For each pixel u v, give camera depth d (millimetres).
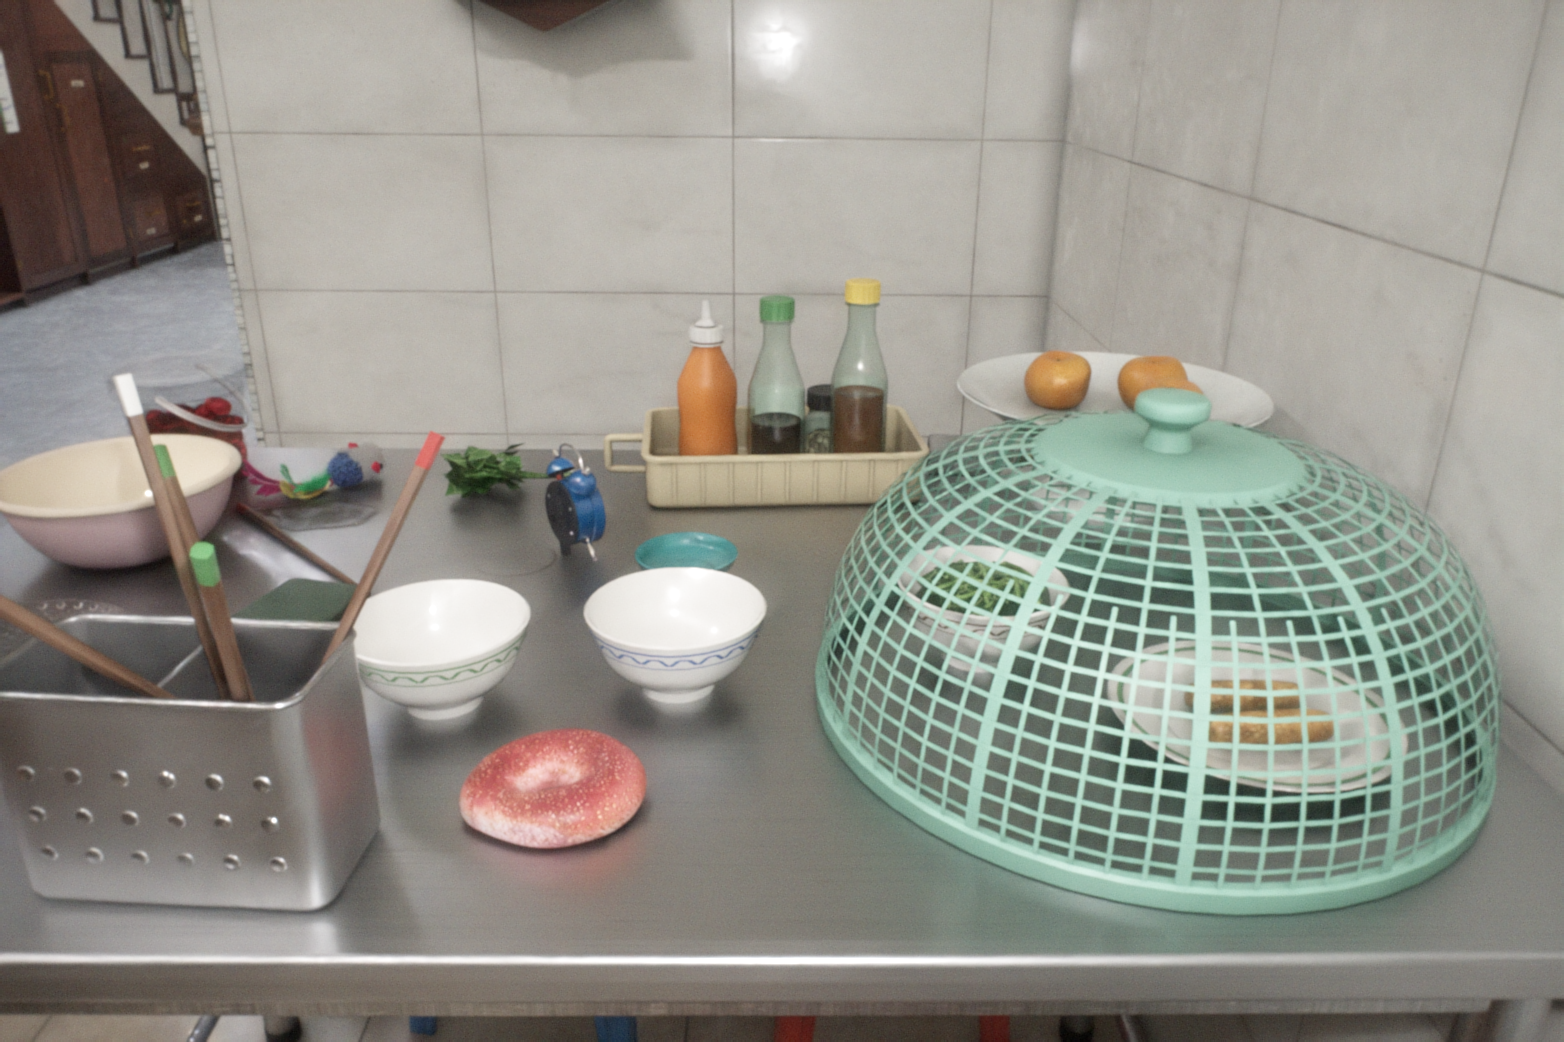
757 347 1971
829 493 1029
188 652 574
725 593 764
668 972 520
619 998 526
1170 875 575
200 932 530
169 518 537
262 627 566
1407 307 848
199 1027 1199
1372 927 542
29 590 859
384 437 2023
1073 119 1783
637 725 697
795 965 520
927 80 1810
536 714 707
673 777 648
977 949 526
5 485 893
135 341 4713
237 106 1811
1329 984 528
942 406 2015
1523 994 533
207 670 562
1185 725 695
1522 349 718
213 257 6593
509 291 1928
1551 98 692
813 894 559
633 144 1841
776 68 1800
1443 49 803
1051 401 1043
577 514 897
